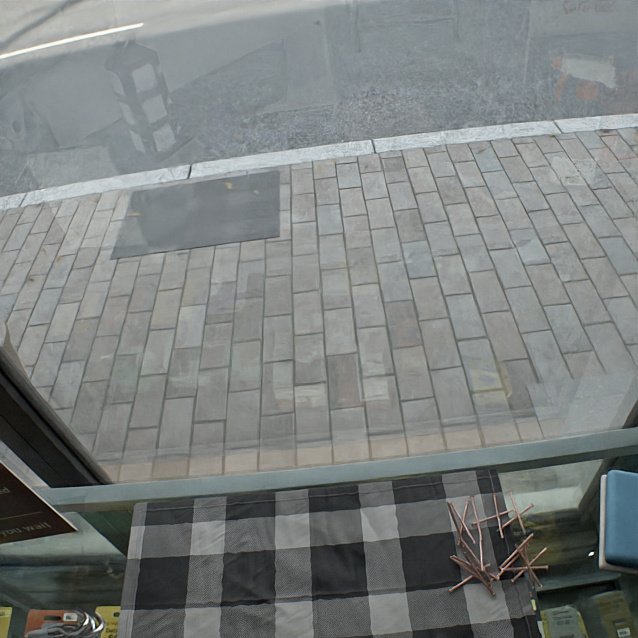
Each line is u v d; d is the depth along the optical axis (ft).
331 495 1.949
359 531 1.847
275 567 1.793
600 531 1.720
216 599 1.739
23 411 2.655
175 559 1.845
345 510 1.905
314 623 1.653
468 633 1.582
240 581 1.771
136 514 1.975
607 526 1.675
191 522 1.934
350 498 1.933
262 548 1.842
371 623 1.639
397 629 1.617
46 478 3.176
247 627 1.668
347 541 1.827
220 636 1.656
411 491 1.924
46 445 2.898
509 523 1.790
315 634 1.631
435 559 1.751
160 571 1.819
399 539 1.812
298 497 1.957
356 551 1.801
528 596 1.631
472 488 1.902
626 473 1.768
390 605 1.668
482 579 1.663
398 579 1.721
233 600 1.732
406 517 1.861
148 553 1.868
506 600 1.632
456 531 1.804
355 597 1.698
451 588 1.680
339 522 1.877
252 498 1.975
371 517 1.876
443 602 1.654
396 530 1.834
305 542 1.840
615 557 1.592
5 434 2.806
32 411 2.724
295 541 1.847
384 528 1.844
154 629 1.687
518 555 1.713
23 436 2.825
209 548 1.861
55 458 3.003
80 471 3.132
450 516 1.844
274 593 1.733
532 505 1.821
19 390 2.617
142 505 1.999
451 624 1.606
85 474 3.185
